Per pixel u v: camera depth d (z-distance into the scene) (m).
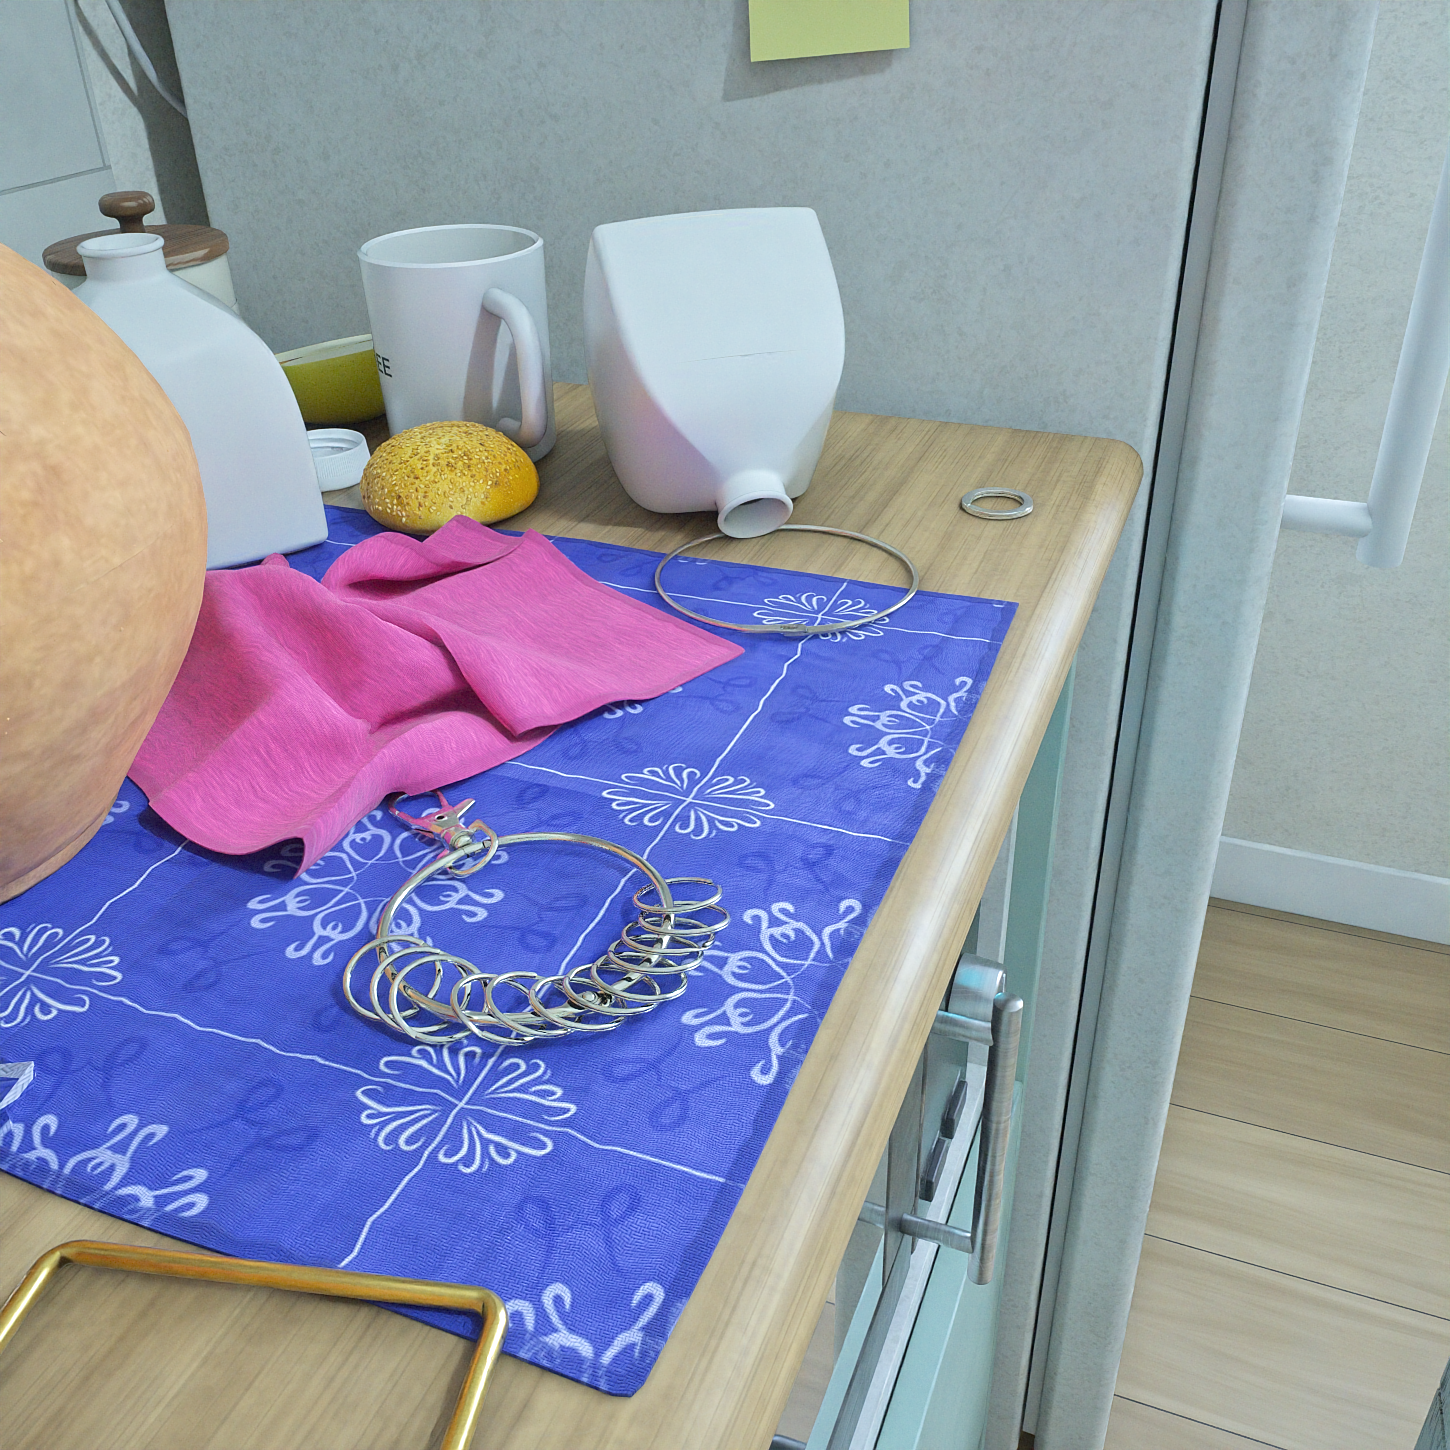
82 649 0.328
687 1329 0.263
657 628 0.505
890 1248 0.636
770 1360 0.264
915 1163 0.663
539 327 0.630
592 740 0.442
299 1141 0.304
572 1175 0.294
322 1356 0.260
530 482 0.595
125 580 0.335
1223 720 0.745
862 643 0.494
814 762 0.428
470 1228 0.283
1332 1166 1.419
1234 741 0.753
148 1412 0.252
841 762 0.428
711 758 0.432
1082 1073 0.915
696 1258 0.275
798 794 0.413
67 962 0.356
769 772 0.424
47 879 0.387
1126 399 0.681
